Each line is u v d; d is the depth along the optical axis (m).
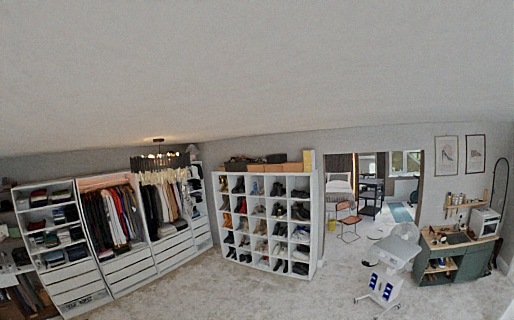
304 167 2.460
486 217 0.997
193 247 3.416
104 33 0.163
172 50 0.268
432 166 1.833
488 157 1.237
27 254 0.866
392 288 1.331
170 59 0.298
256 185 2.935
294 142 2.910
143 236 2.651
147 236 2.561
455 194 1.611
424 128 1.869
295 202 2.893
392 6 0.149
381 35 0.228
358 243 3.299
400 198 5.046
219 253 3.584
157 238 2.800
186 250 3.248
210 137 2.684
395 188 5.083
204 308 1.976
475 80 0.276
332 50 0.308
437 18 0.133
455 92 0.441
